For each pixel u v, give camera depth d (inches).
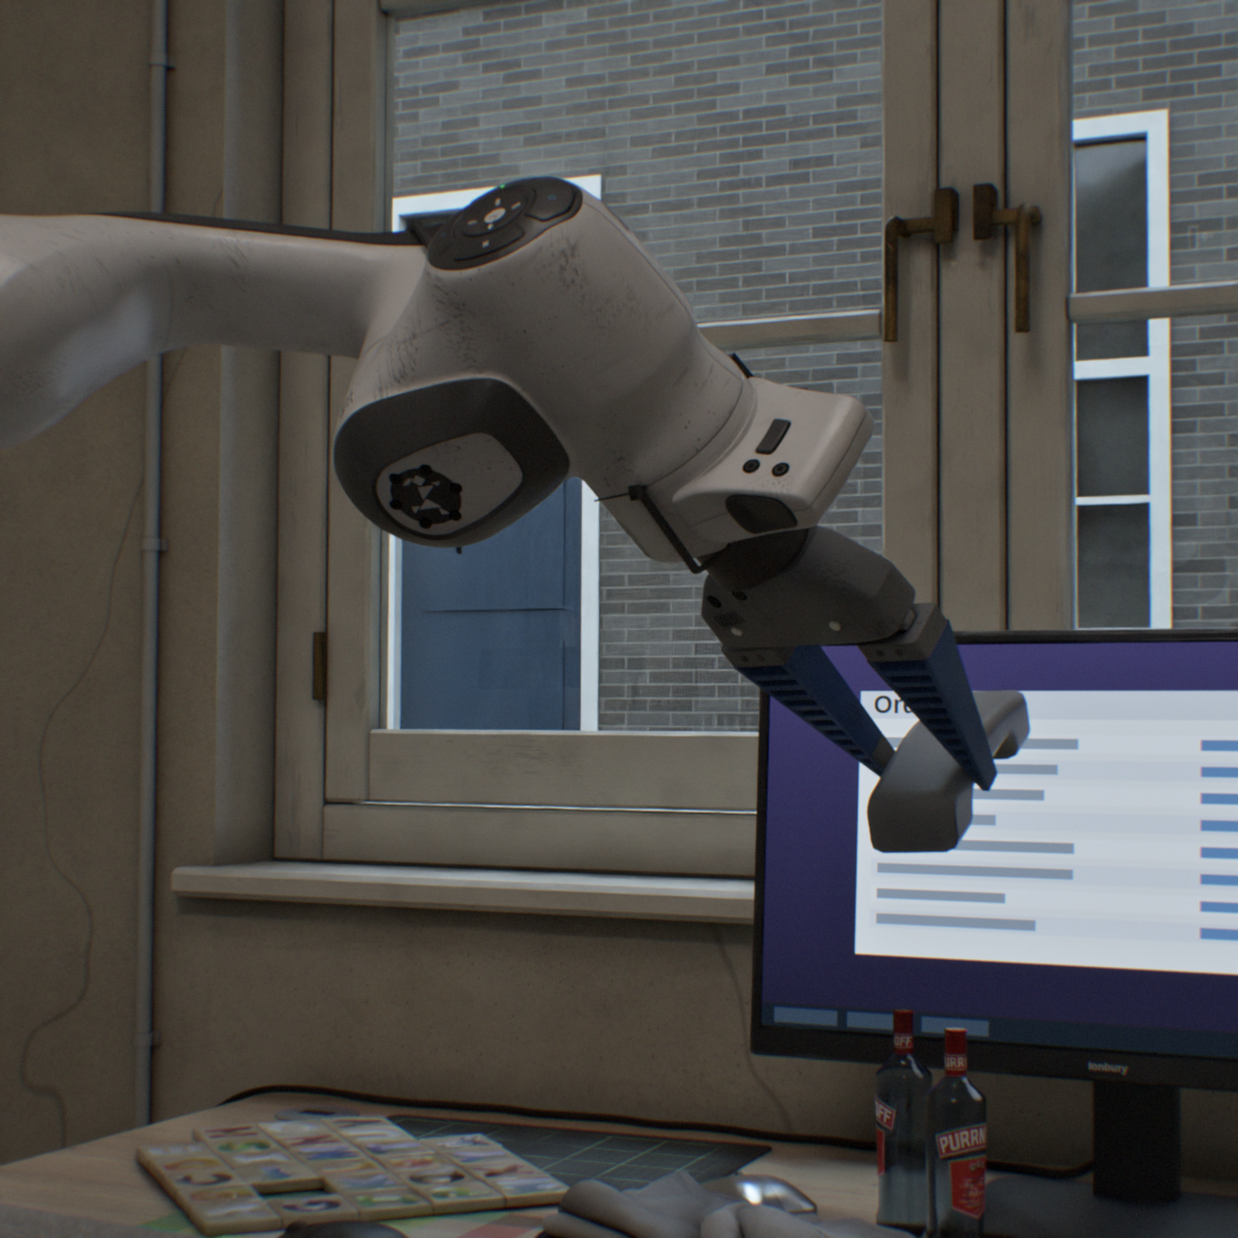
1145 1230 56.87
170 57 85.64
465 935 78.34
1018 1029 59.06
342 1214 58.87
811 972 61.80
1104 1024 58.08
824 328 77.86
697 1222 53.09
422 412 36.35
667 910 73.44
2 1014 87.37
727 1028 73.79
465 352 35.91
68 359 38.03
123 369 40.21
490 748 82.74
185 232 39.86
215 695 83.57
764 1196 59.70
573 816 81.06
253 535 86.00
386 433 36.64
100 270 38.37
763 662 42.05
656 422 36.45
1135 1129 60.82
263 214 86.98
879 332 77.04
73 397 38.82
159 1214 60.15
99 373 39.25
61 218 38.96
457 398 36.12
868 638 39.15
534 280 34.83
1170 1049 57.26
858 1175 65.72
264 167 87.10
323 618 86.39
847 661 62.43
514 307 35.06
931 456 75.68
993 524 74.59
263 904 82.18
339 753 85.64
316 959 81.04
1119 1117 61.04
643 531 37.97
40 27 88.83
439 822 83.54
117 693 85.60
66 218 39.03
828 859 61.98
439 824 83.54
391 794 84.55
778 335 78.61
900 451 76.16
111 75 87.13
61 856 86.44
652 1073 74.91
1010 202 74.85
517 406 36.11
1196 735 57.92
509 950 77.54
